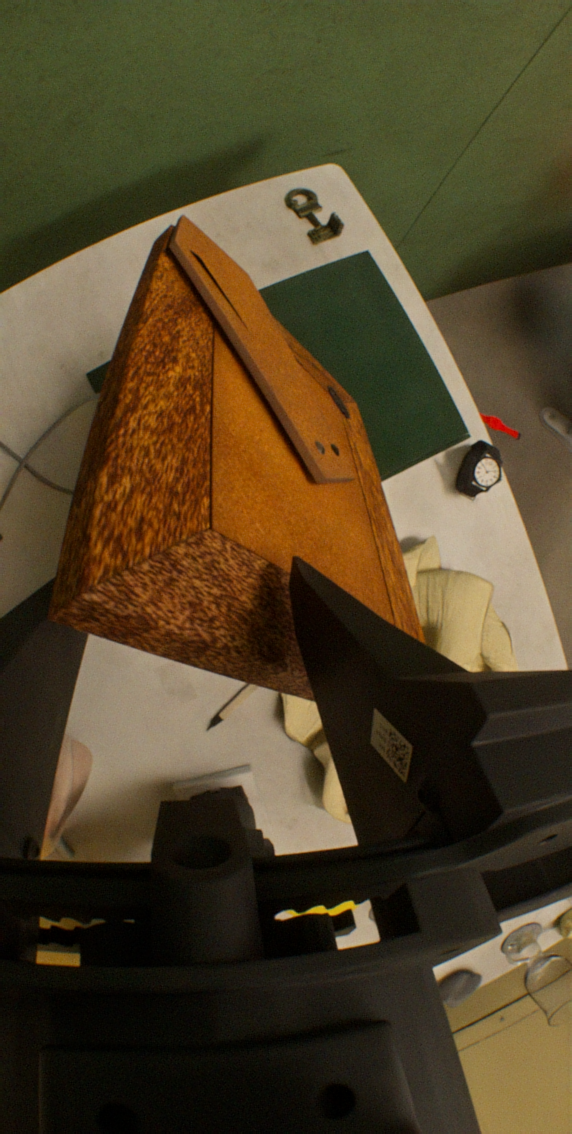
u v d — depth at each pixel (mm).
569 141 485
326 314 376
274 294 368
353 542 190
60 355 370
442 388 396
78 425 381
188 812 54
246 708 432
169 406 124
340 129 388
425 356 390
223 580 112
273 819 452
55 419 378
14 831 72
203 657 107
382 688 81
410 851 64
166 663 418
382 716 81
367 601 177
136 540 95
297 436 171
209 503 123
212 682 425
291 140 387
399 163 491
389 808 81
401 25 235
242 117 326
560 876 62
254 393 175
